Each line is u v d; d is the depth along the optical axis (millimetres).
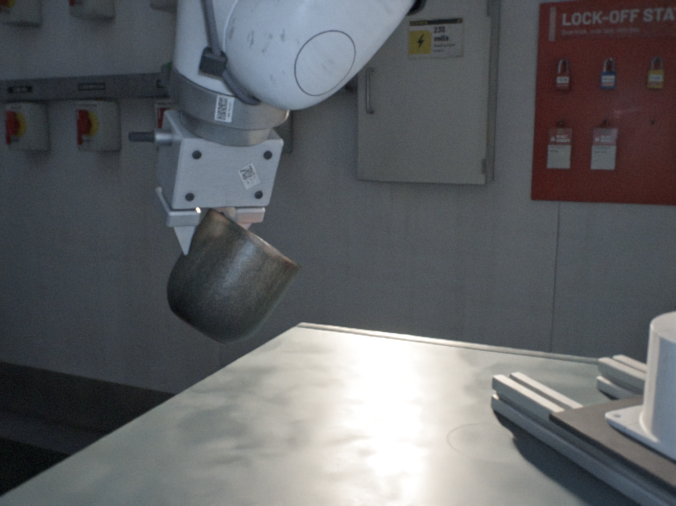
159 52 2353
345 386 638
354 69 367
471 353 734
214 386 637
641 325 1871
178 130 417
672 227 1800
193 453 503
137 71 2403
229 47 351
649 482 421
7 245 2807
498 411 574
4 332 2901
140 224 2509
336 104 2124
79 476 468
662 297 1838
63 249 2684
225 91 387
